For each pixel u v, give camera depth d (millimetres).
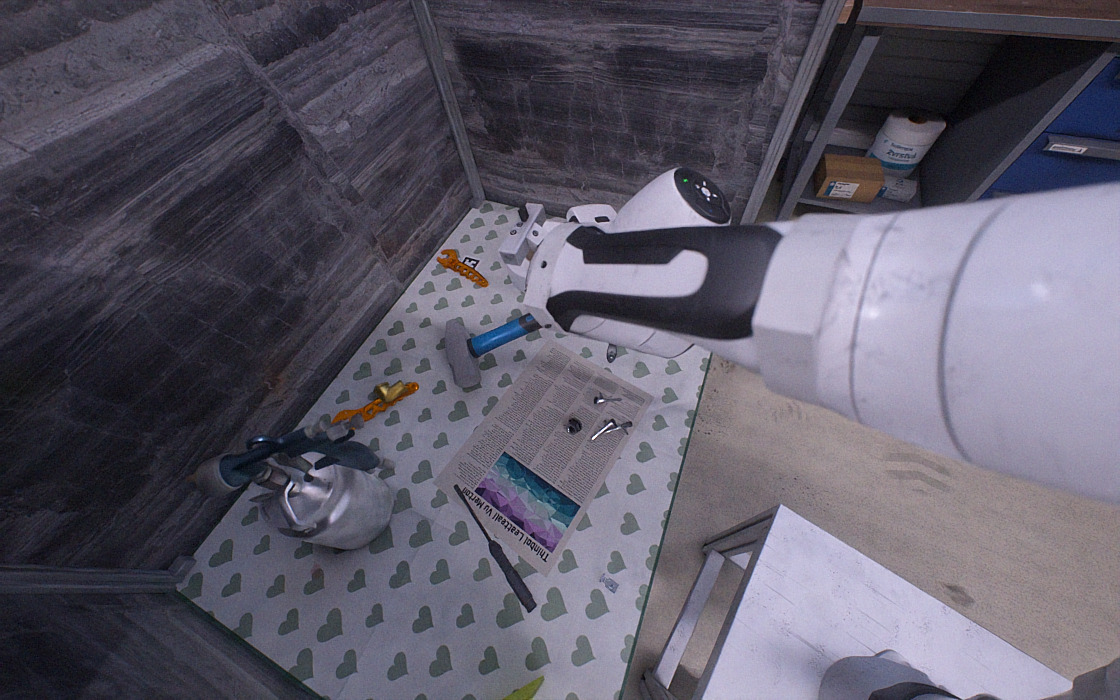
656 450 586
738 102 562
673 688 966
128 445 451
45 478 395
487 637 478
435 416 642
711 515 1170
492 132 777
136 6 359
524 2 570
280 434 631
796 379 185
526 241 497
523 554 523
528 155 787
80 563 442
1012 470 139
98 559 456
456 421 634
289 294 576
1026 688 524
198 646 446
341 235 627
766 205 1882
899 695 436
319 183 568
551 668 457
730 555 950
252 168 484
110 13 347
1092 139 1049
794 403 1339
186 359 479
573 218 494
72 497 419
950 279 138
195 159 431
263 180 499
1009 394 124
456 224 895
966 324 131
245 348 540
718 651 574
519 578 501
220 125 442
